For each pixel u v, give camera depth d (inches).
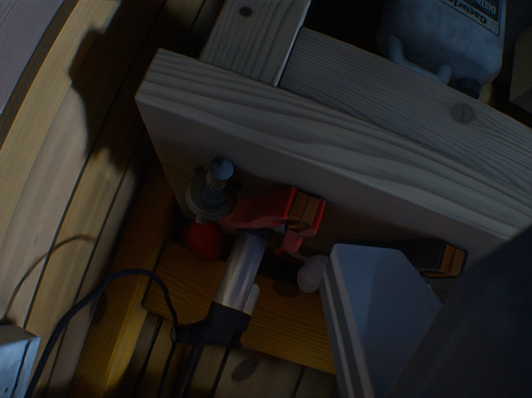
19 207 12.52
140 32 17.20
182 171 17.16
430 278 14.99
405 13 24.15
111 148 19.24
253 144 11.39
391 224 13.98
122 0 14.20
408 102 13.76
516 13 29.59
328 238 19.67
